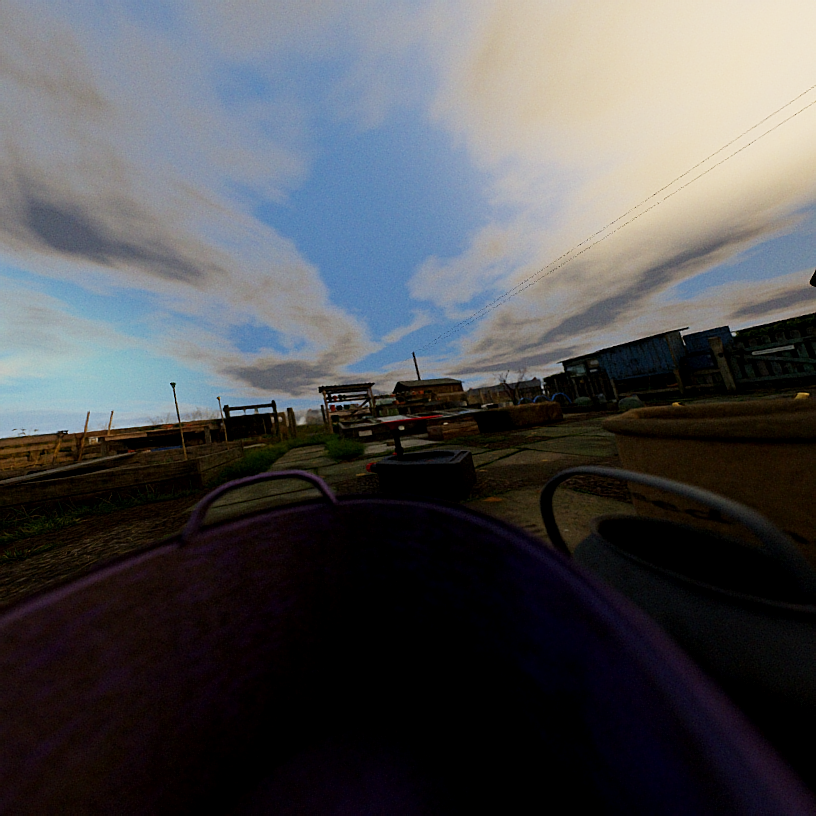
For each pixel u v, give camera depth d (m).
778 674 0.155
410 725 0.246
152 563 0.231
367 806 0.200
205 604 0.243
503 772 0.190
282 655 0.259
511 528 0.192
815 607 0.158
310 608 0.282
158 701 0.204
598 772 0.121
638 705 0.096
